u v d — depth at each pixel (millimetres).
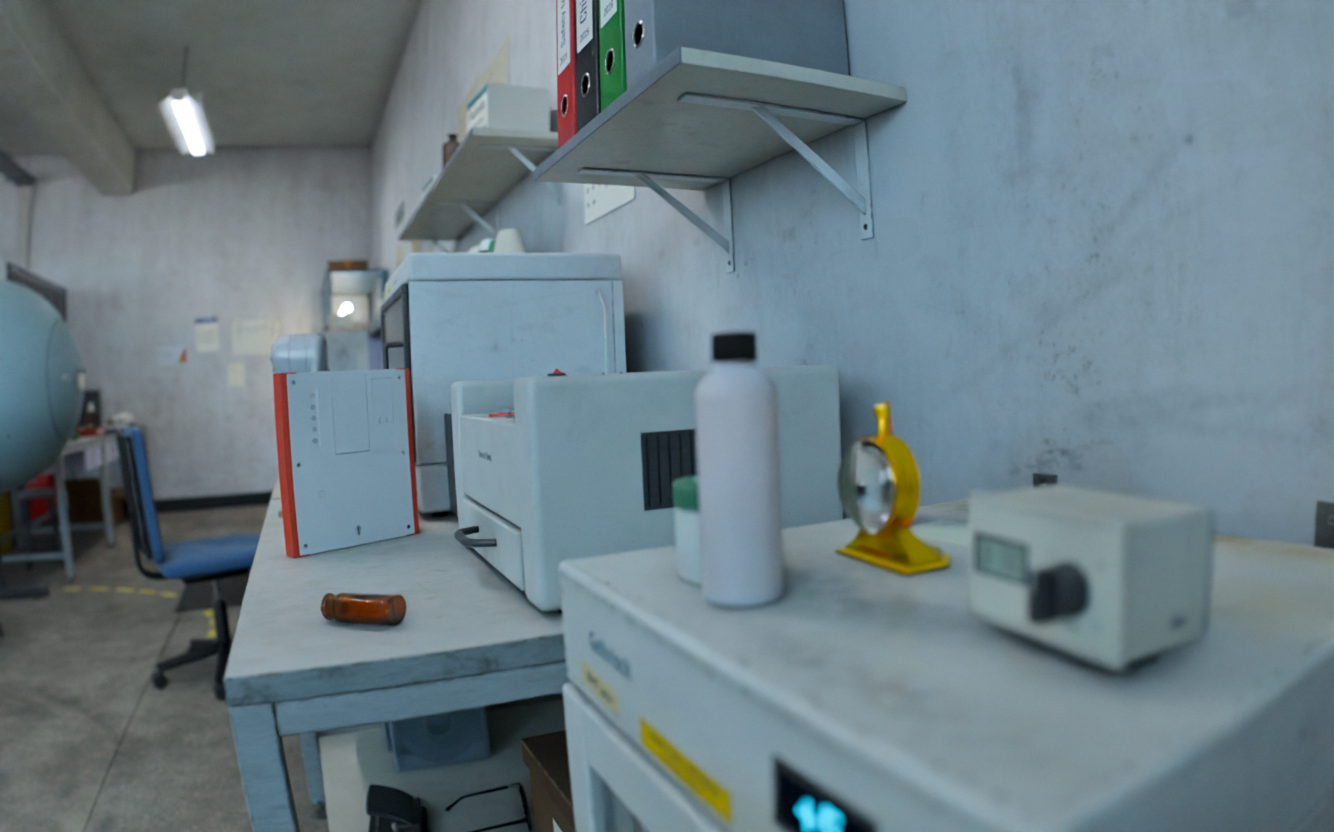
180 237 6371
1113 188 681
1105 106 677
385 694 670
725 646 423
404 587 918
